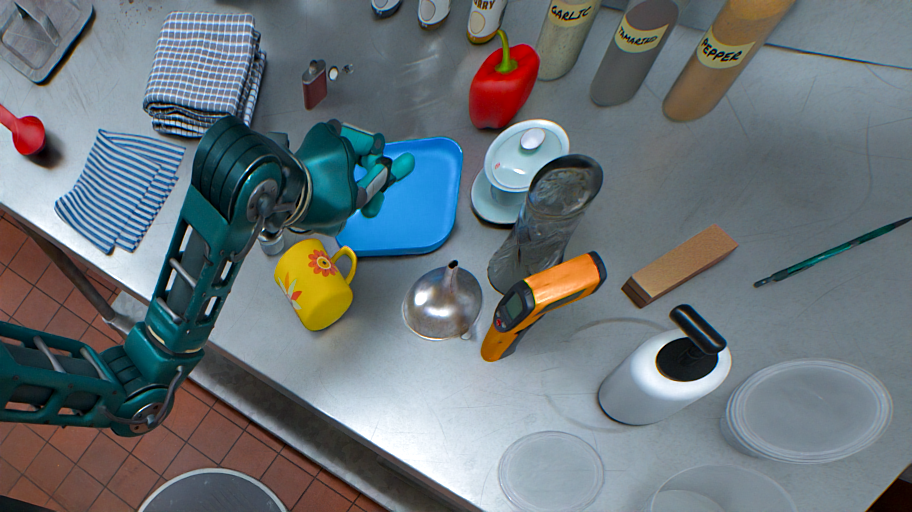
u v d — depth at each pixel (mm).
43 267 2119
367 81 912
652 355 646
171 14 928
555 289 642
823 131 754
